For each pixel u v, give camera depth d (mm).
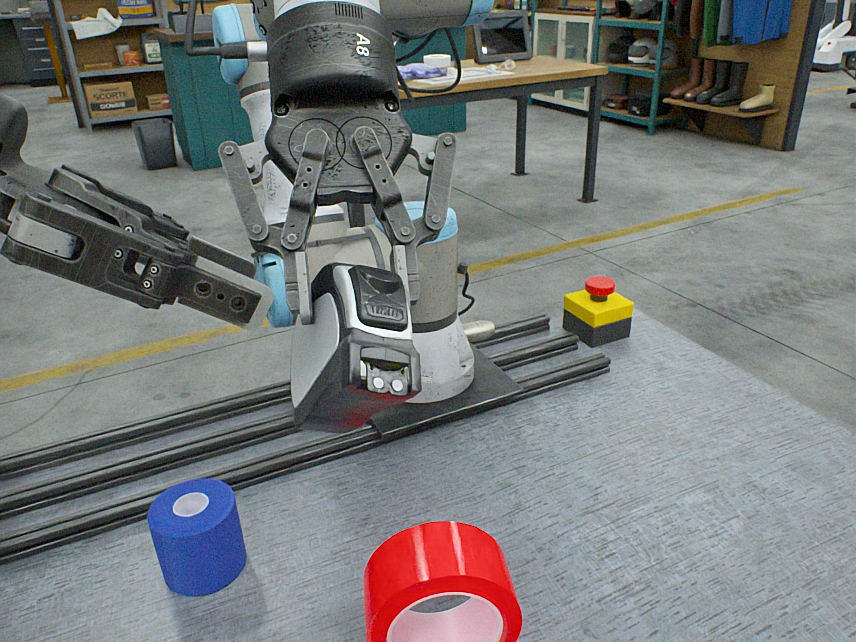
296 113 390
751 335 2690
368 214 4122
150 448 769
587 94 6275
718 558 607
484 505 674
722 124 5586
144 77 6787
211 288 300
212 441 744
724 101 5190
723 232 3695
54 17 6242
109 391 2456
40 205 246
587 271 3283
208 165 5150
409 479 711
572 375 855
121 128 6615
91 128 6387
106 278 265
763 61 5136
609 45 6167
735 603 564
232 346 2725
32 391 2470
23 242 247
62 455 746
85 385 2496
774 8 4727
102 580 603
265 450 761
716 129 5648
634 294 3045
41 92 8819
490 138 5806
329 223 696
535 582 589
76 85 6194
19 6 9323
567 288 3120
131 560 623
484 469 722
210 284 299
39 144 6092
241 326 316
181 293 295
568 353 930
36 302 3142
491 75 3670
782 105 5089
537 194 4383
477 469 723
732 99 5234
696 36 4974
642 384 858
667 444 751
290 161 385
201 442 743
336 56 371
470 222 3946
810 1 4721
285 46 379
